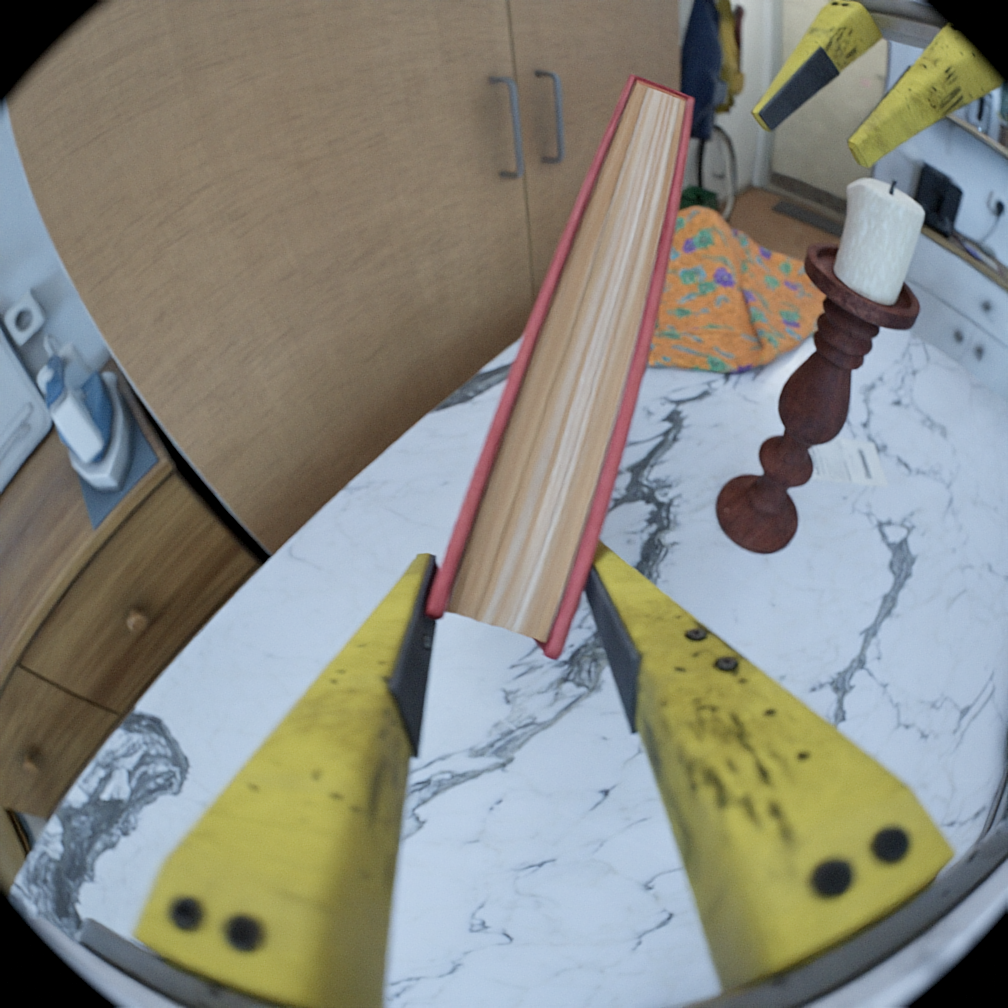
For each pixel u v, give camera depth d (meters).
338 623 0.345
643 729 0.066
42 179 0.132
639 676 0.067
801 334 0.481
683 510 0.378
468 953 0.199
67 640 0.400
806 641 0.302
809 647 0.299
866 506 0.360
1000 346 0.796
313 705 0.061
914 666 0.270
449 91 0.357
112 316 0.246
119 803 0.245
